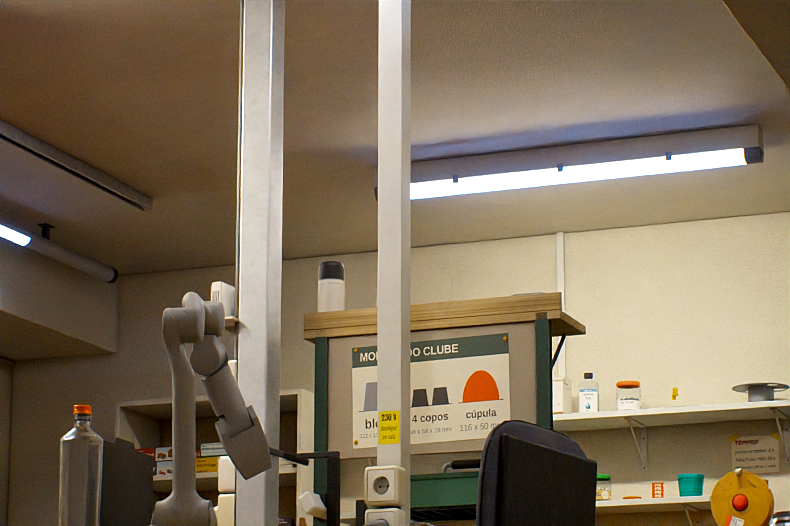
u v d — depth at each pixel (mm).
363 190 7678
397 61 5220
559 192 7698
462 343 5248
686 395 7950
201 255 8608
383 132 5198
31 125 6941
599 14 5944
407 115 5225
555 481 3824
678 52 6246
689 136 6981
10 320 8260
